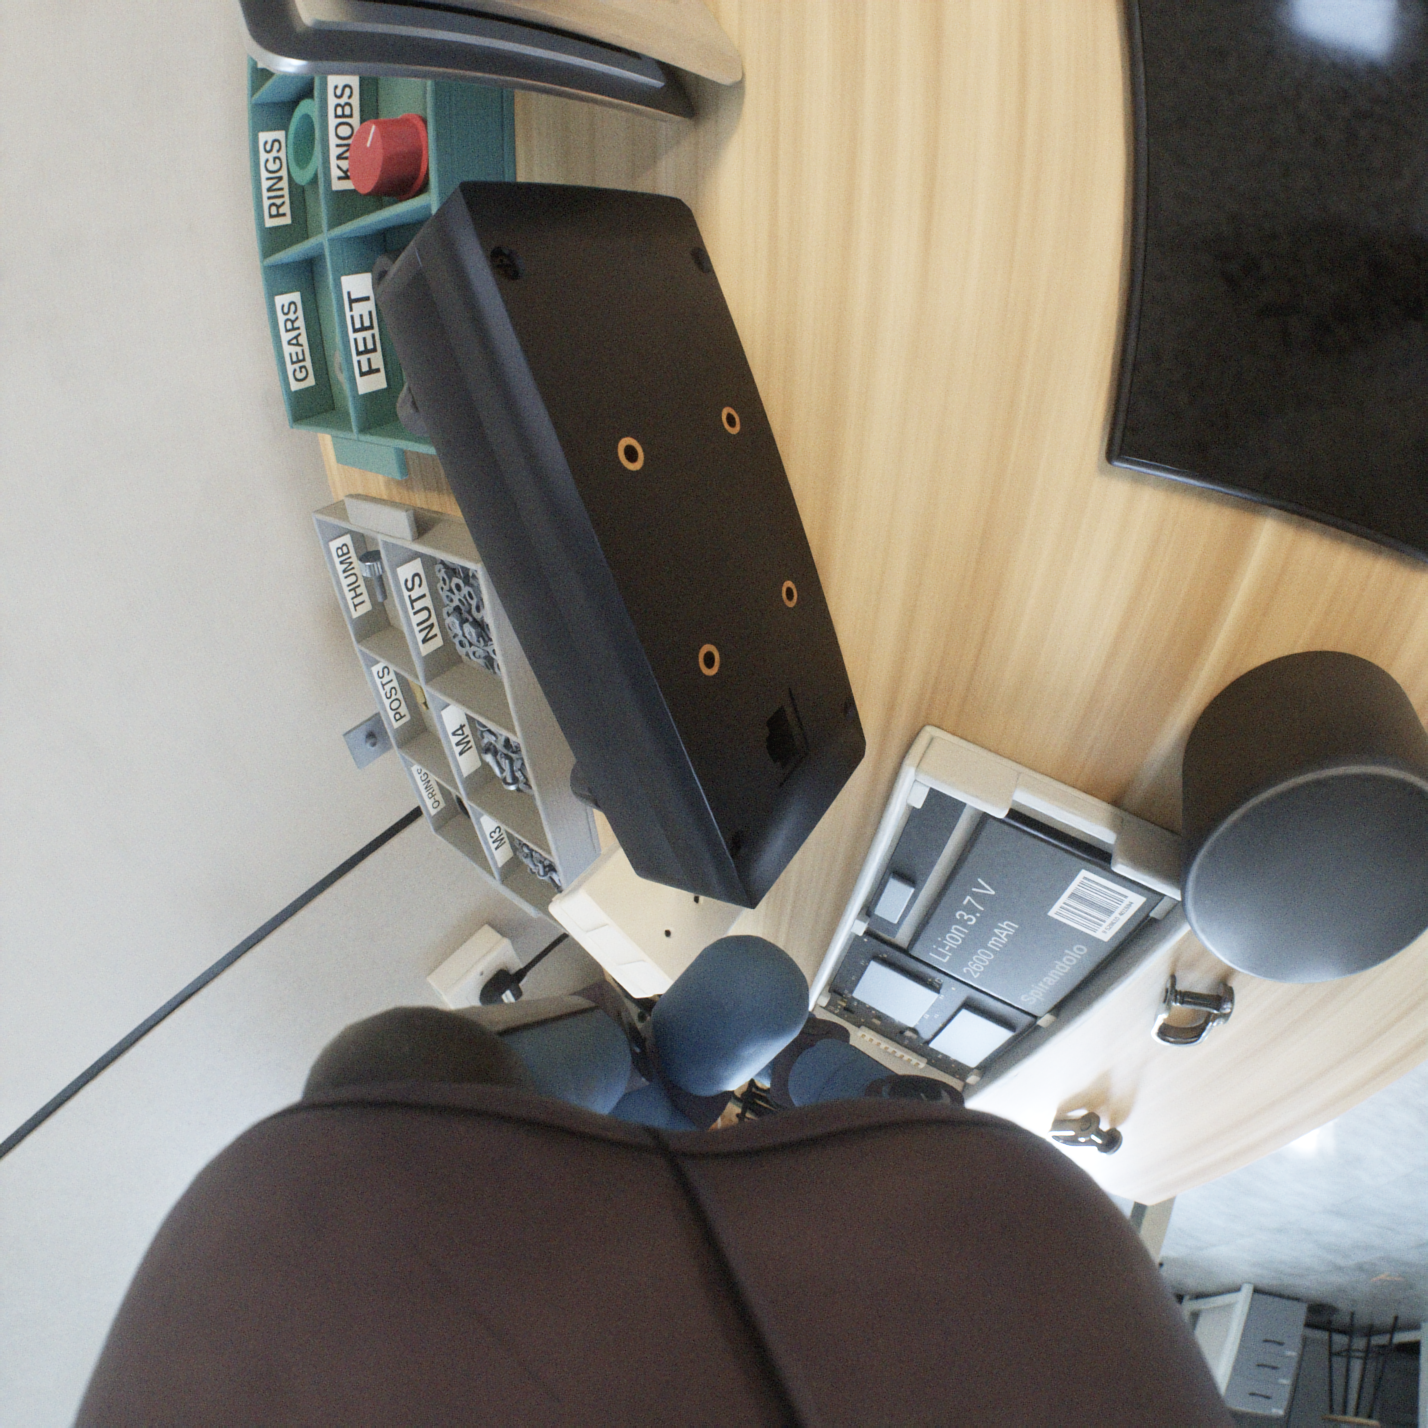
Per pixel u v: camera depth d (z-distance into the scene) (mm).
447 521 208
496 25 59
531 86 67
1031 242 80
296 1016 373
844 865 186
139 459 203
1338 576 73
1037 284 83
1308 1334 1162
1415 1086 691
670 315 103
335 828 370
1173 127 52
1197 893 82
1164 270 66
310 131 145
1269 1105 124
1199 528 87
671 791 110
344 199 139
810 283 106
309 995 381
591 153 112
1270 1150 130
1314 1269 1091
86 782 218
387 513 194
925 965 177
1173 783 111
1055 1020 151
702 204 108
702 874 119
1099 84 58
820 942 216
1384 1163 786
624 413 94
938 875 159
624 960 213
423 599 230
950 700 136
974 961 159
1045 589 110
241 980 325
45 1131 186
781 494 128
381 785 395
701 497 108
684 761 104
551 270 83
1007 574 114
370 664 285
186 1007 289
